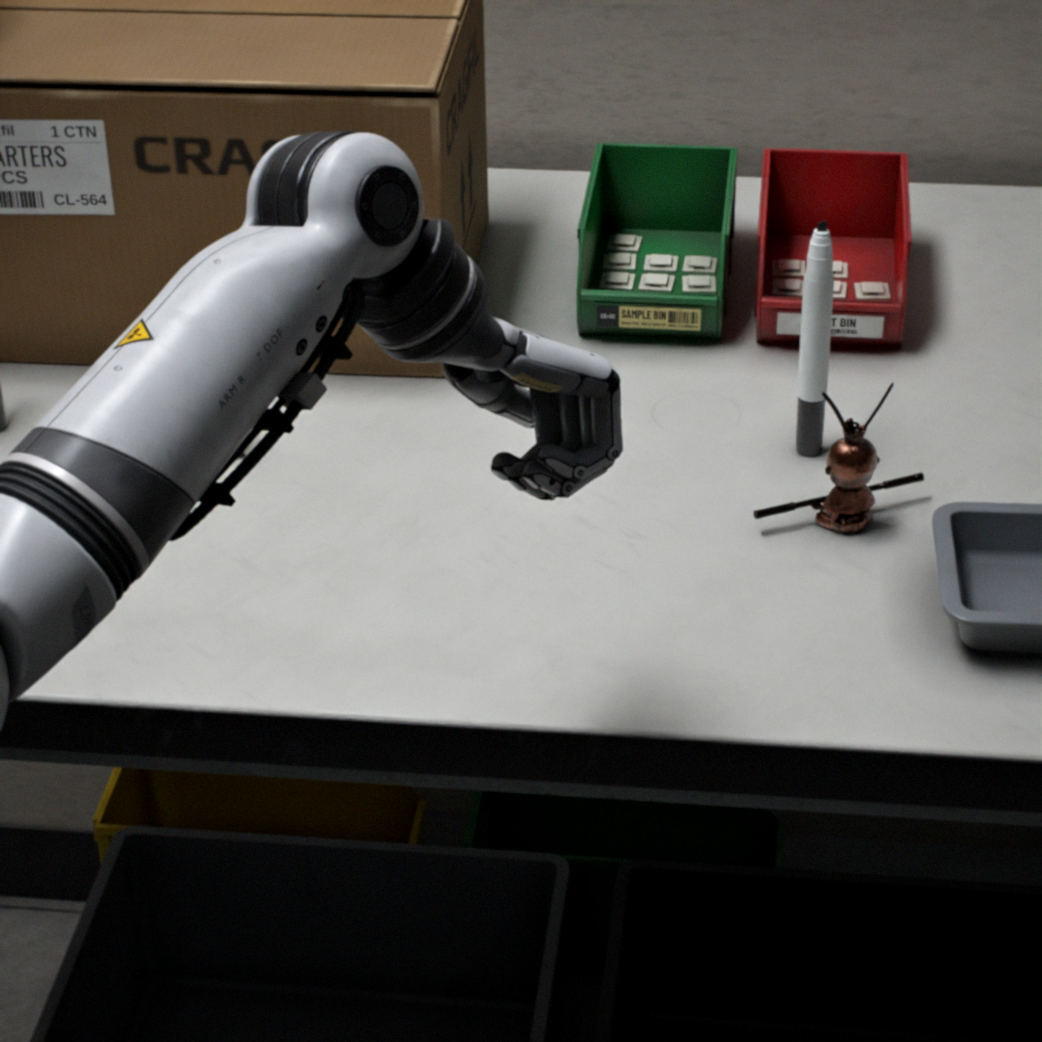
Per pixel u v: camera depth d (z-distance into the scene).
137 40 1.618
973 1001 2.010
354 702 1.337
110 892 1.985
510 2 1.925
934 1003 2.017
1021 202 1.887
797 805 1.375
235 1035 2.049
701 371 1.659
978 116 1.930
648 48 1.932
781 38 1.914
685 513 1.501
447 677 1.356
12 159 1.596
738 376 1.652
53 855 2.499
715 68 1.935
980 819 1.364
